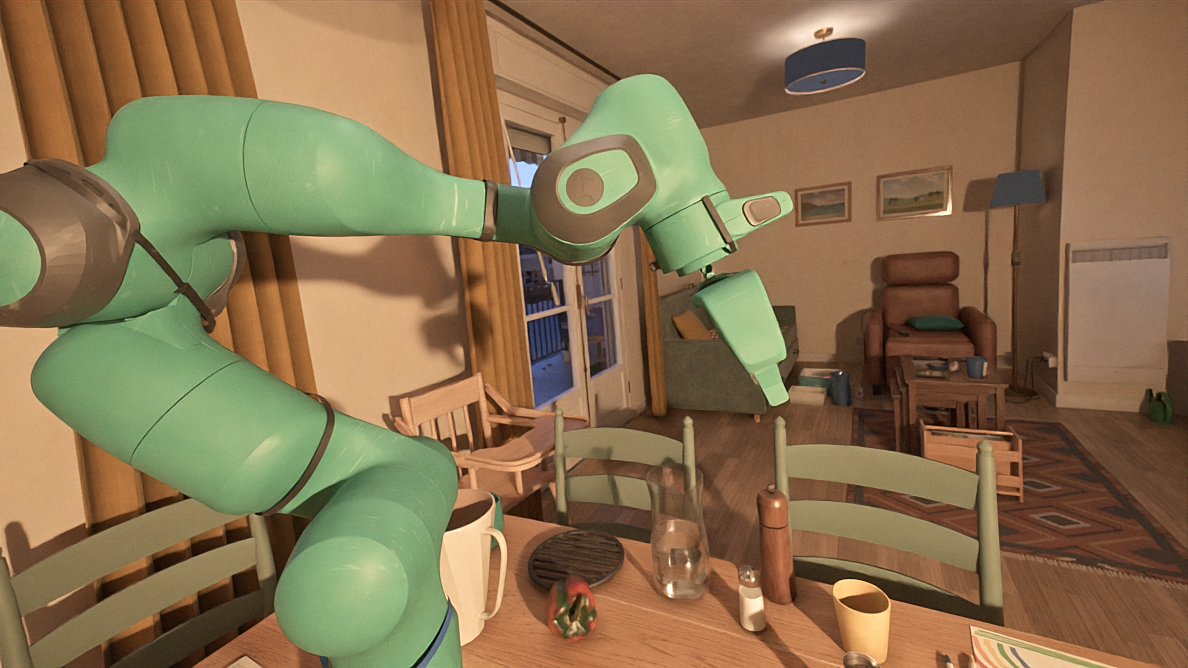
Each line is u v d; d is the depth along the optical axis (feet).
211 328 1.703
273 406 1.522
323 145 1.372
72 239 1.210
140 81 4.110
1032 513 7.877
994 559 3.146
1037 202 12.175
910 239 15.891
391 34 6.713
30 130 3.613
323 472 1.649
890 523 3.488
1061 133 11.585
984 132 14.827
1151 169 10.921
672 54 10.922
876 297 16.494
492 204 1.785
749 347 1.329
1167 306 10.867
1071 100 11.274
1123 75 10.918
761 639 2.518
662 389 12.970
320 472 1.642
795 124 16.848
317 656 2.689
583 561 3.146
